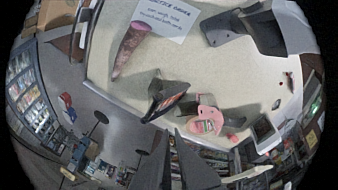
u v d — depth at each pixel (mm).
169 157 91
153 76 277
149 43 224
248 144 430
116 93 335
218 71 239
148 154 2826
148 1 158
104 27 201
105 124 2185
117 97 346
